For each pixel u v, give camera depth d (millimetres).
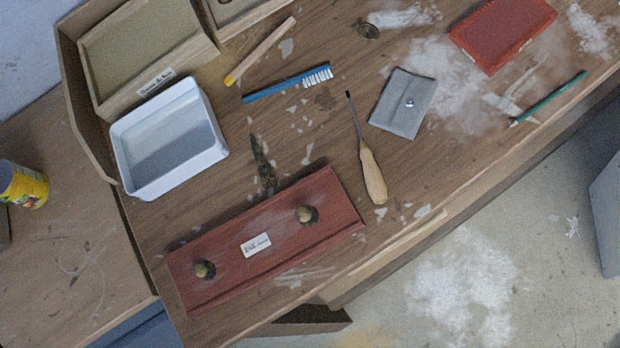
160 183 694
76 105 721
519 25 898
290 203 717
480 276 1461
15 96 826
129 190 671
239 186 746
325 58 880
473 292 1432
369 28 912
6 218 695
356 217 710
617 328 1353
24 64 805
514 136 805
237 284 638
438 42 900
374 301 1407
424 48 893
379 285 1438
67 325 617
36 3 757
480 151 791
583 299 1413
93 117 769
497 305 1409
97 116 790
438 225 1388
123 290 662
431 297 1421
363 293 1316
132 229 684
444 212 1372
